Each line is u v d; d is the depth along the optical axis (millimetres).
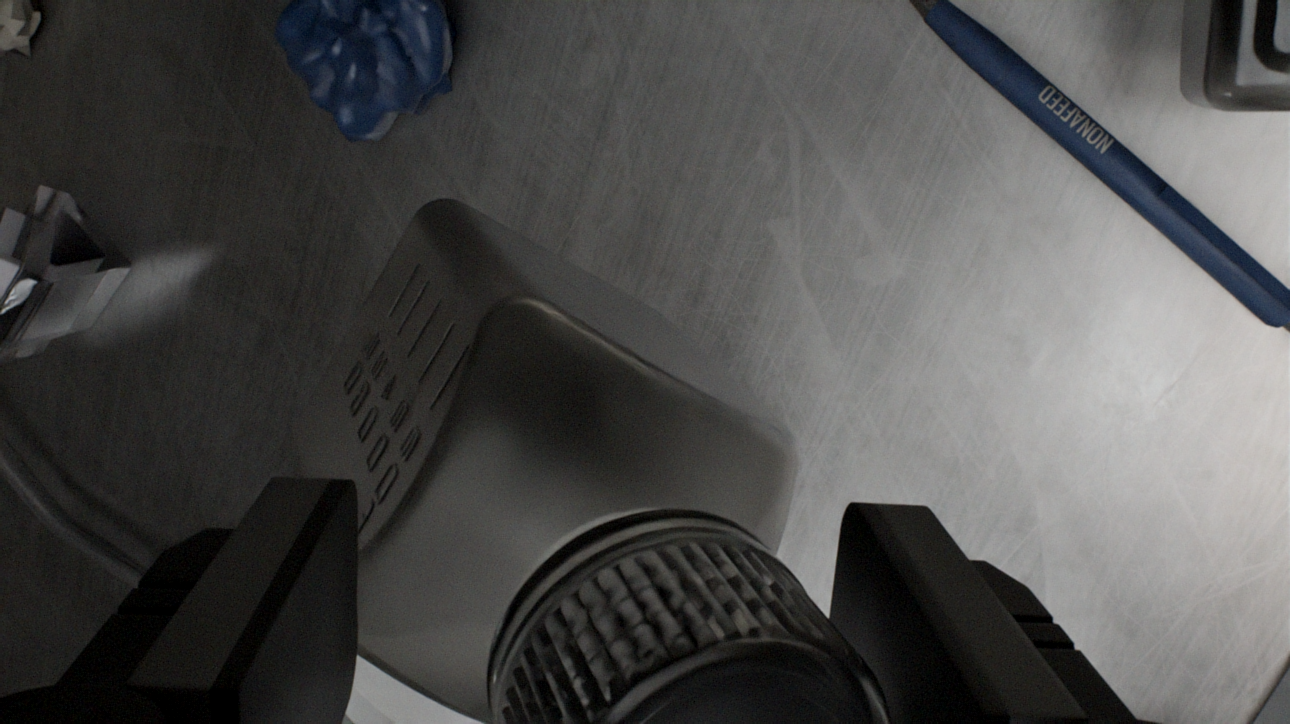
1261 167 267
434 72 321
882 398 312
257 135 361
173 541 417
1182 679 303
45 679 461
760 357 321
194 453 403
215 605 76
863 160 298
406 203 349
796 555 333
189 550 92
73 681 73
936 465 312
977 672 74
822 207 305
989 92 284
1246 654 296
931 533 95
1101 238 283
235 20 354
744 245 315
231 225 373
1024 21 277
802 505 328
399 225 352
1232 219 272
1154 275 281
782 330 317
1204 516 291
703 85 308
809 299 312
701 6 303
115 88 376
